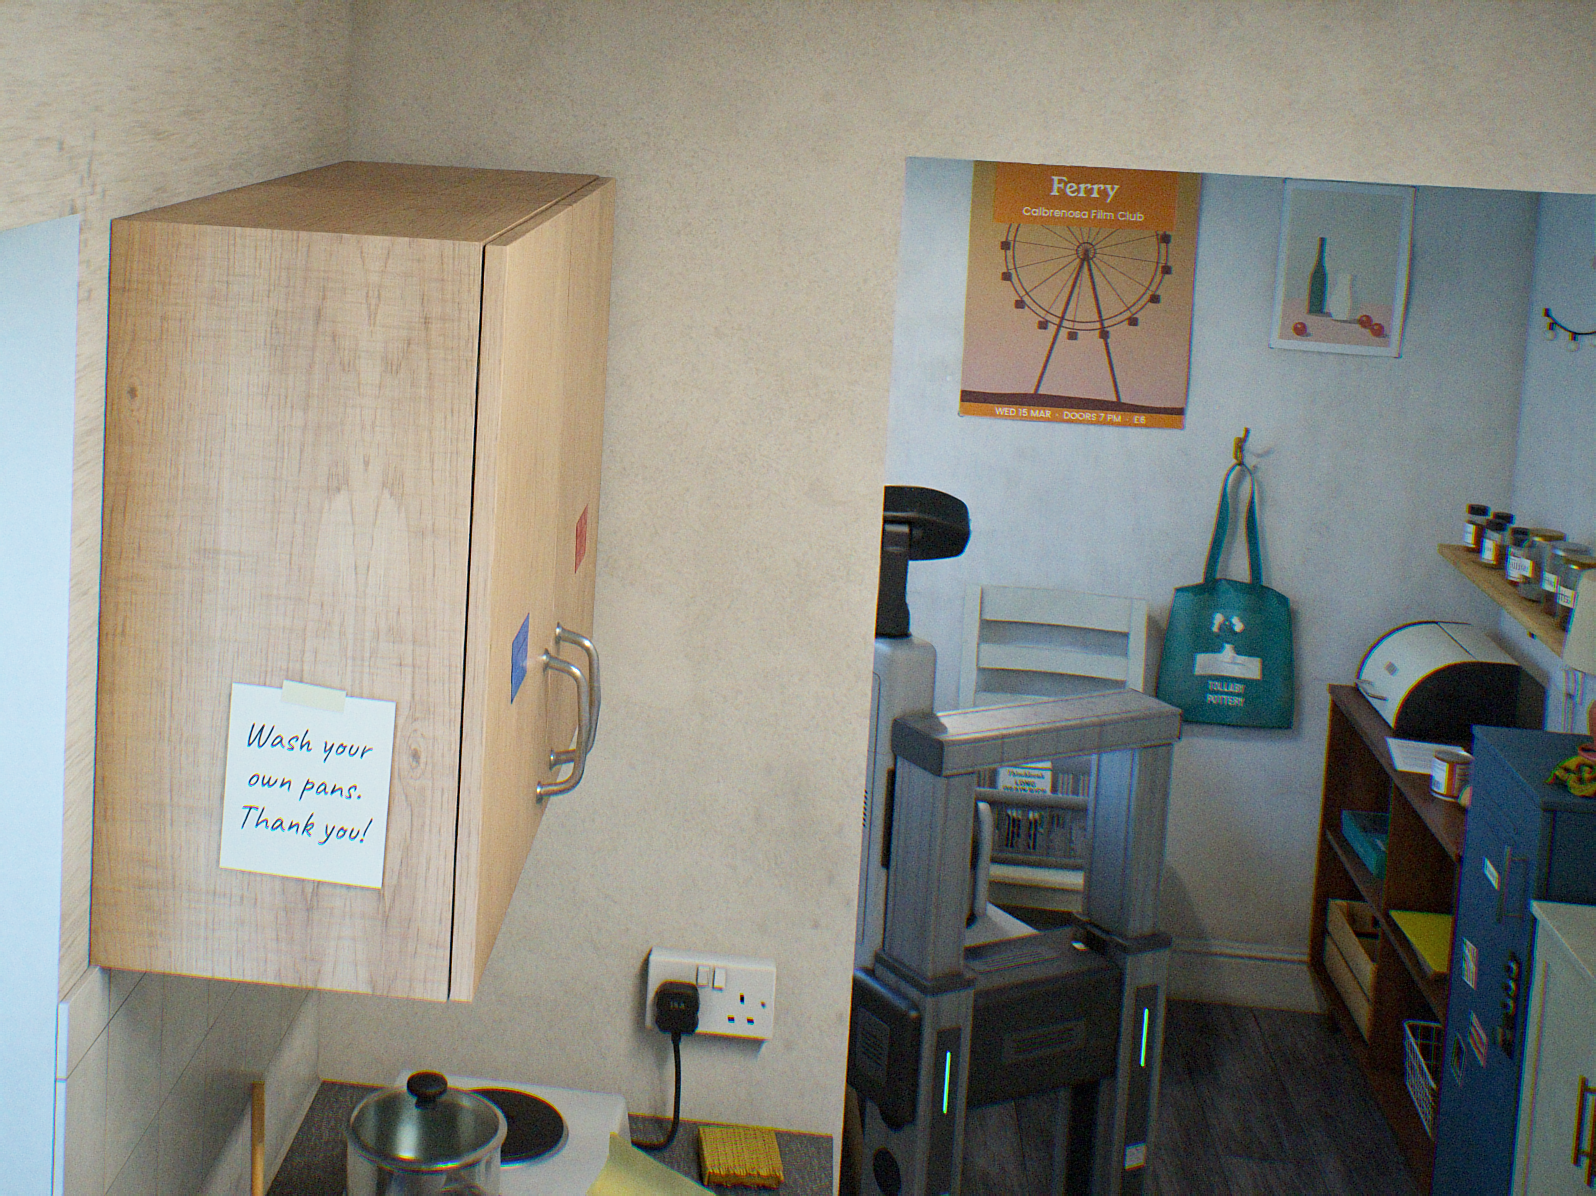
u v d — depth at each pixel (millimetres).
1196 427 4984
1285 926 5061
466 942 1718
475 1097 2263
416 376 1680
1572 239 4622
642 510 2512
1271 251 4927
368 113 2510
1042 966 3084
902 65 2430
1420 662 4680
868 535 2482
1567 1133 3341
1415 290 4896
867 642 2494
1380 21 2362
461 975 1721
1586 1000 3280
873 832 3038
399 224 1771
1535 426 4786
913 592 5099
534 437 1887
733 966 2513
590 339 2296
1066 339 4997
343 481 1695
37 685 1666
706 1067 2563
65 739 1670
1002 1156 4334
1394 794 4451
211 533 1712
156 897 1746
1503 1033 3607
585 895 2563
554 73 2479
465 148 2500
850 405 2471
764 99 2452
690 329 2486
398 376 1682
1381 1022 4496
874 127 2440
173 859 1741
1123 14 2395
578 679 2053
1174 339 4965
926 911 2942
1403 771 4376
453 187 2184
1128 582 5035
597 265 2320
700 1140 2479
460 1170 2143
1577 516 4489
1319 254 4911
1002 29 2413
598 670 2150
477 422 1679
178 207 1823
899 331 5048
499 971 2584
